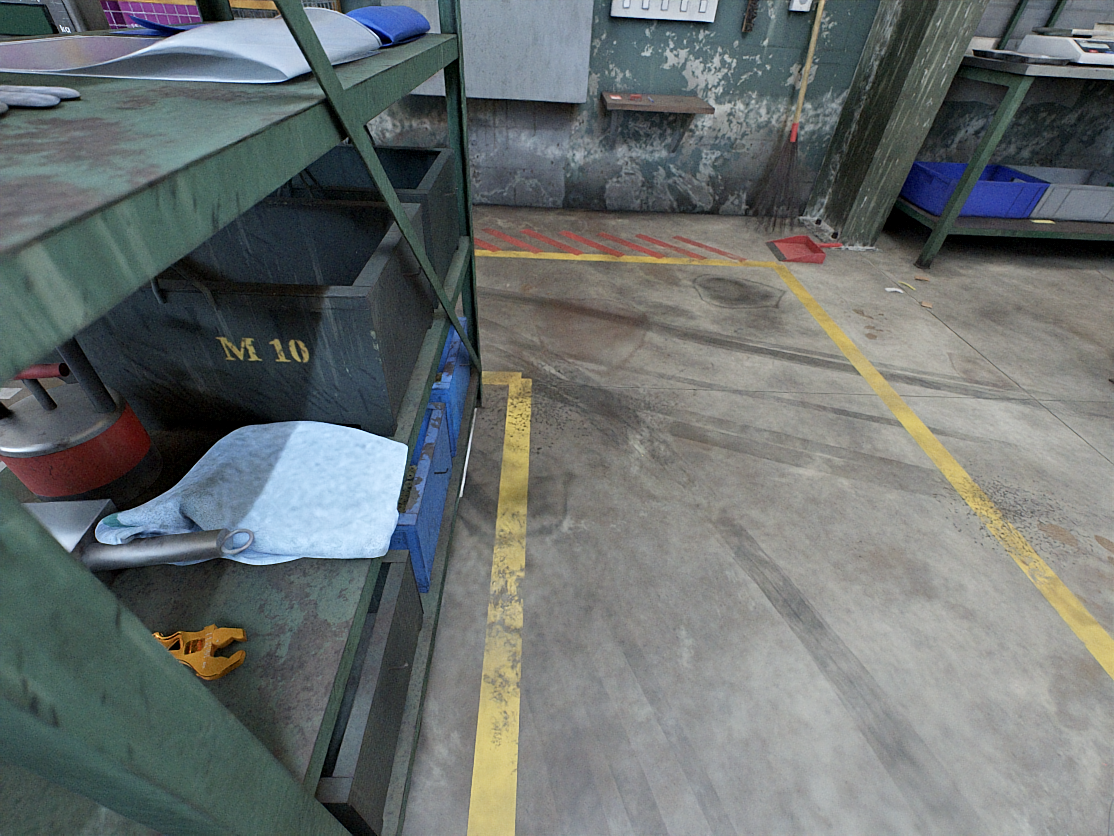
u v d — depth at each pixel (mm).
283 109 330
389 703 652
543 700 878
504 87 2298
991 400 1632
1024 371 1776
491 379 1594
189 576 485
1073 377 1761
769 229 2786
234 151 262
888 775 815
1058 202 2417
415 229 719
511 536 1139
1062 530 1226
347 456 569
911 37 2244
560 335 1819
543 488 1254
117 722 192
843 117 2607
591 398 1543
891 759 833
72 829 339
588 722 855
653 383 1618
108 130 266
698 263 2378
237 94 364
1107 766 840
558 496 1236
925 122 2242
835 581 1088
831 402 1584
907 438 1466
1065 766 837
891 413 1554
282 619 456
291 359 567
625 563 1098
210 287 514
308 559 505
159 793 221
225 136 268
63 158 224
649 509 1218
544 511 1198
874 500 1274
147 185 205
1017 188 2370
